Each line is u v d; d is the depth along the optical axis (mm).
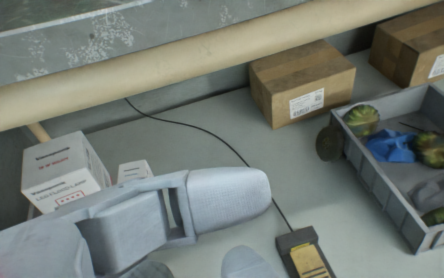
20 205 935
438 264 688
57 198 759
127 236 116
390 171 828
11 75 153
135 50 160
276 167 892
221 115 1058
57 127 1095
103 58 158
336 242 738
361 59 1143
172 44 177
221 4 157
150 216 124
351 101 1018
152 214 125
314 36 192
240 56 186
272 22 181
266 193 135
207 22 161
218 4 156
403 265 693
